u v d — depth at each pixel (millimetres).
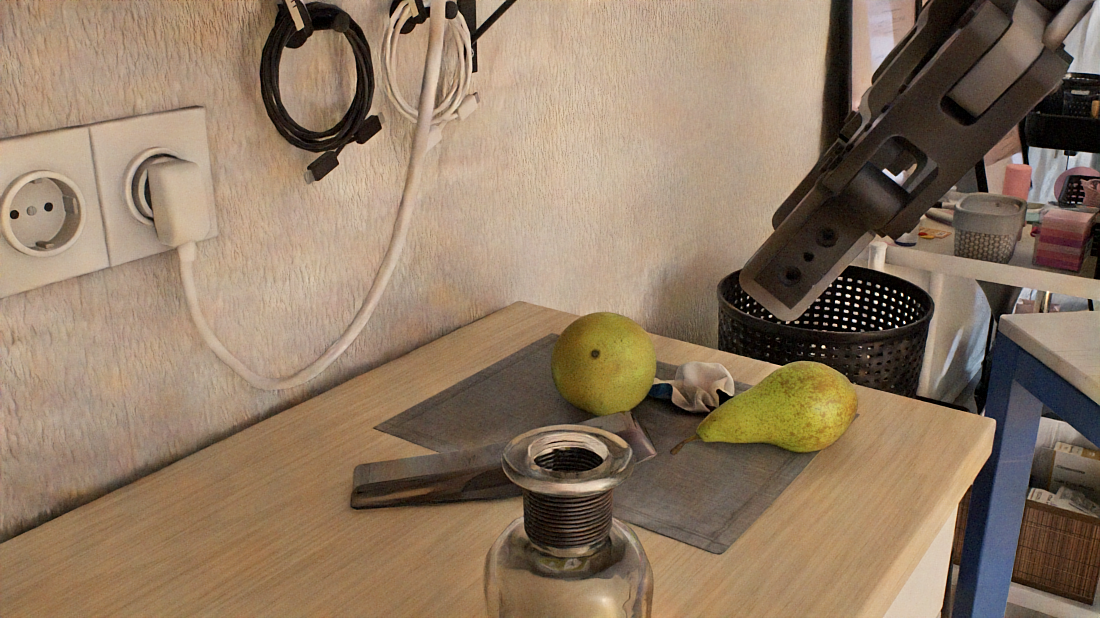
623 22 1006
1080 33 2964
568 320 881
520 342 836
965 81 246
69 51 563
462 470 606
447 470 608
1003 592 1041
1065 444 1709
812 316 1233
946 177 259
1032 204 1671
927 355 1843
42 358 587
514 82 886
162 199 590
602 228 1052
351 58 730
